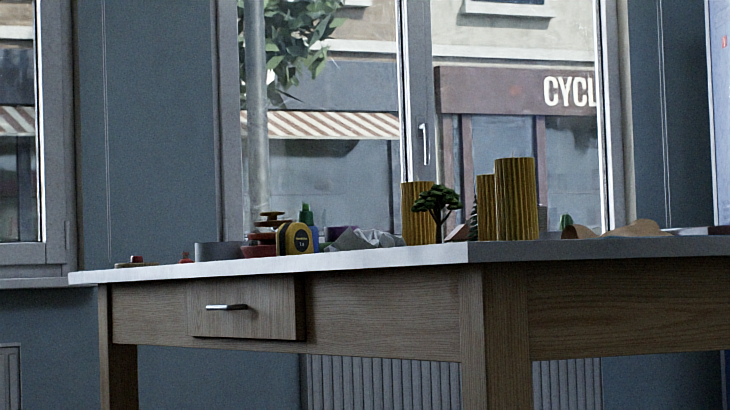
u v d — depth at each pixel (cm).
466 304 219.1
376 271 245.4
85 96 457.0
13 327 443.9
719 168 505.7
